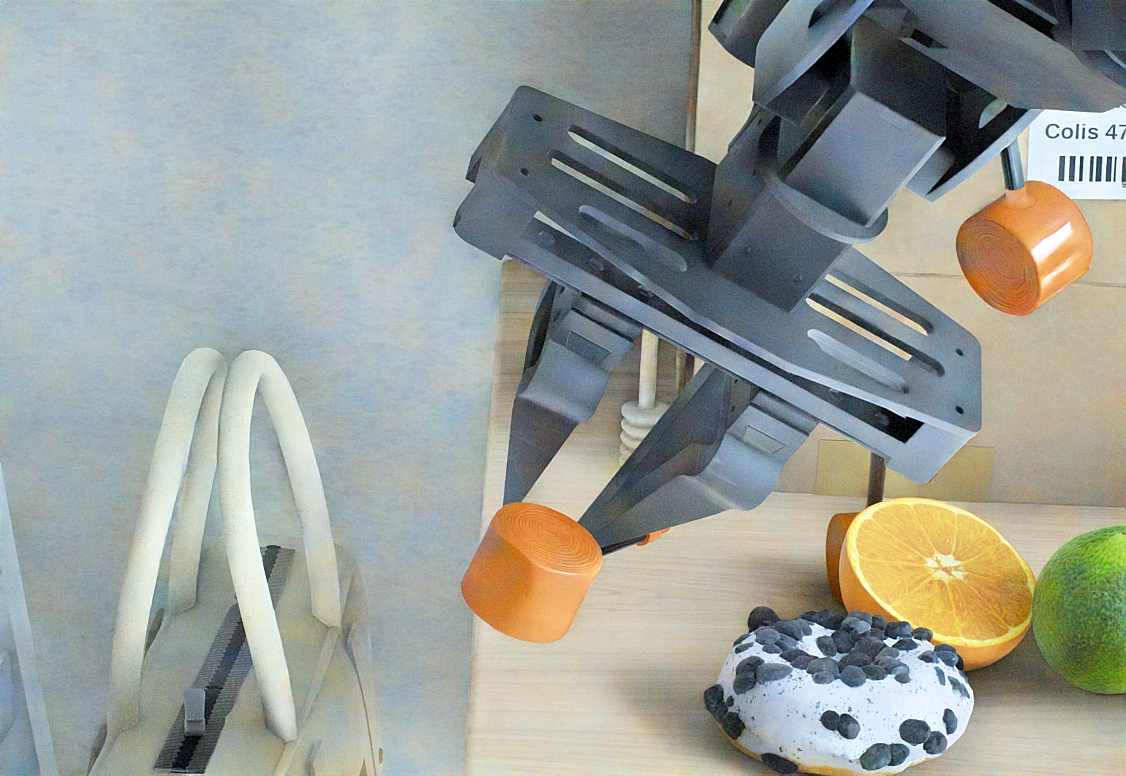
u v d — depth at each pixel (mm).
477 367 1293
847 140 610
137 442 1307
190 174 1255
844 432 668
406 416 1302
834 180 619
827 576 920
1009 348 966
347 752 1034
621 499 704
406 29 1229
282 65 1235
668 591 904
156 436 1306
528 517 690
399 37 1230
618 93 1241
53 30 1228
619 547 723
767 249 635
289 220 1264
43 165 1253
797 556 936
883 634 808
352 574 1122
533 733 801
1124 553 809
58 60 1233
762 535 953
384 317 1283
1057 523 972
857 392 643
